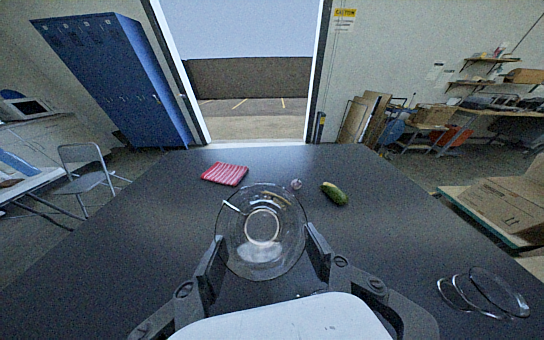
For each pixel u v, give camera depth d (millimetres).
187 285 72
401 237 424
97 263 364
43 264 358
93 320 273
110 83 1812
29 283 321
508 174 1986
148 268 358
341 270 76
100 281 330
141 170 2144
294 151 918
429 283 323
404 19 1649
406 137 2431
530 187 1011
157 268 358
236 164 791
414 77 2104
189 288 71
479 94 2258
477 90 2168
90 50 1556
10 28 1590
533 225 877
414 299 300
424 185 1789
